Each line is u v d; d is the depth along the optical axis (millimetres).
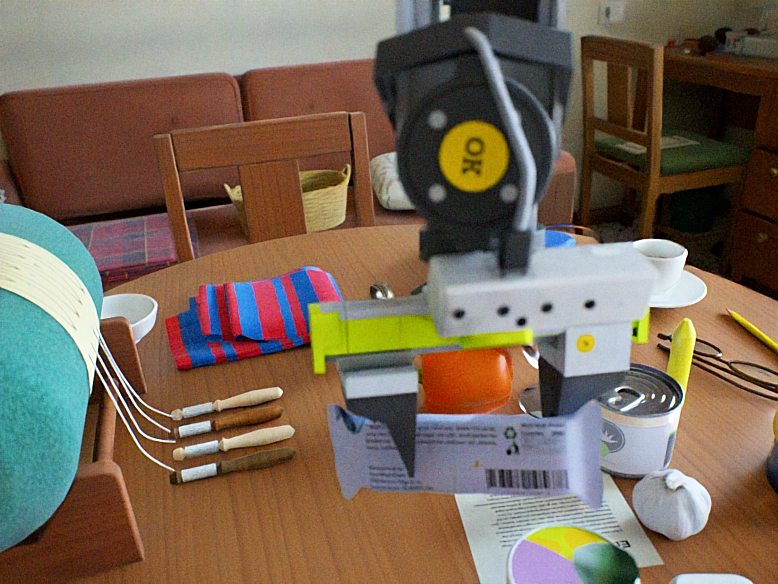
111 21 2137
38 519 419
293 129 1315
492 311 264
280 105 2106
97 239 1830
